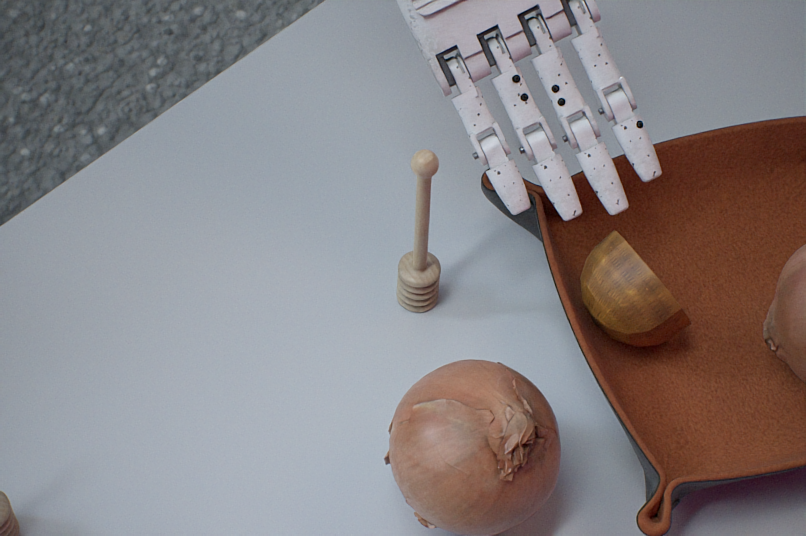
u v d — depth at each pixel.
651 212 0.794
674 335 0.739
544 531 0.710
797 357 0.716
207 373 0.747
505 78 0.718
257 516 0.709
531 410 0.667
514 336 0.764
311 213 0.798
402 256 0.757
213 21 1.874
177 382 0.744
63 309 0.763
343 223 0.795
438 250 0.789
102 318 0.761
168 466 0.721
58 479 0.716
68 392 0.739
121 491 0.714
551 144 0.724
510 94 0.720
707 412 0.741
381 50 0.856
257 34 1.866
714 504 0.720
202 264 0.779
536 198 0.761
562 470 0.727
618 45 0.864
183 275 0.776
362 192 0.806
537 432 0.665
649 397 0.743
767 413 0.742
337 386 0.746
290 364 0.751
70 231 0.787
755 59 0.862
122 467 0.720
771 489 0.725
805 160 0.809
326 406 0.740
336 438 0.731
